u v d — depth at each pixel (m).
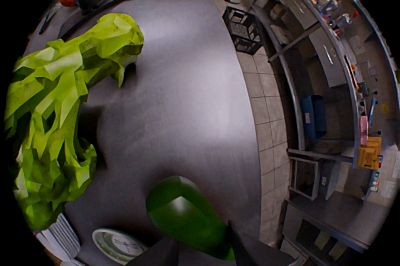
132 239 0.073
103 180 0.088
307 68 1.096
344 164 0.743
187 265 0.105
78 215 0.072
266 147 1.167
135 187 0.096
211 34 0.112
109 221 0.086
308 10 0.363
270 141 1.179
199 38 0.109
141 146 0.099
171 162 0.105
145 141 0.100
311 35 0.497
